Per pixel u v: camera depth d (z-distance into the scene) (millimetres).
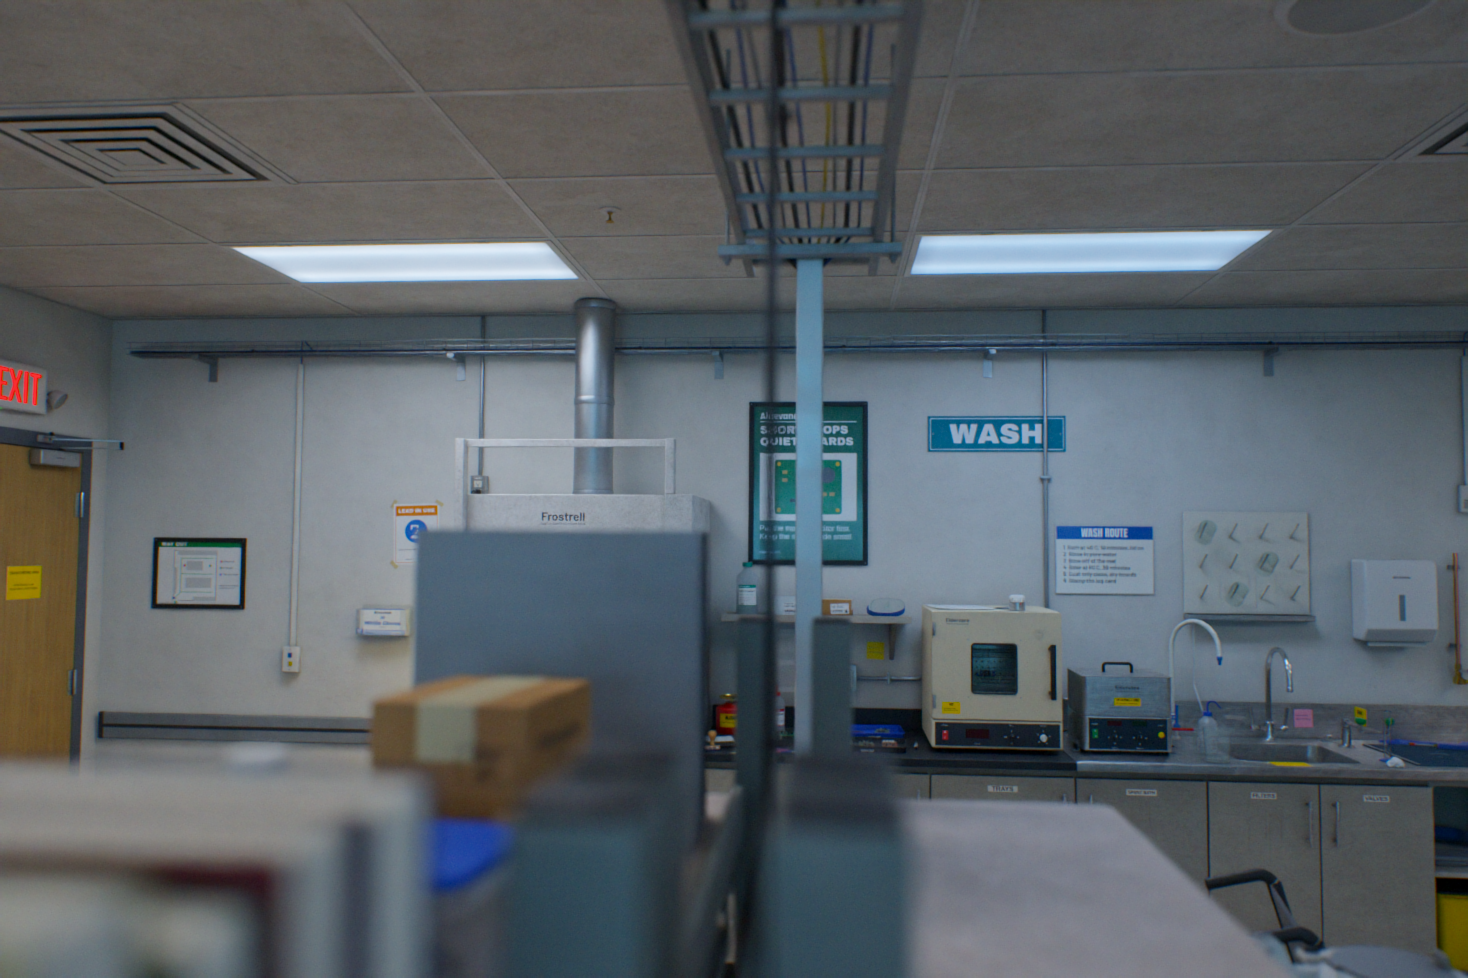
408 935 321
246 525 5137
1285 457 4751
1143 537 4776
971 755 4230
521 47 2322
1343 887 4029
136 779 336
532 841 365
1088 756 4227
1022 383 4865
